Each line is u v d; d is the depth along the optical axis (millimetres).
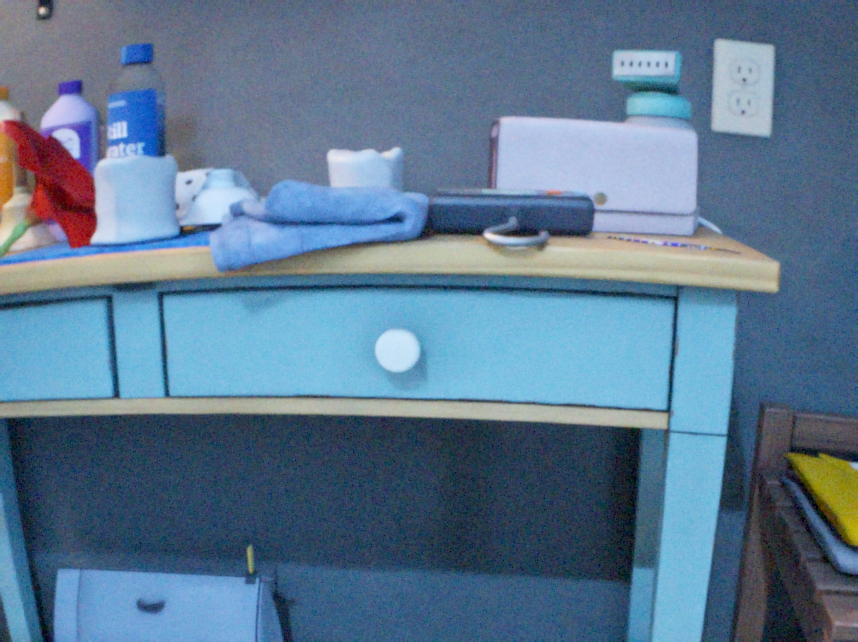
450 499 1167
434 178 992
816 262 993
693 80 914
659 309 651
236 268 610
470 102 949
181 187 751
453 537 1189
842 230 972
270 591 1248
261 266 633
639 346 665
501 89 939
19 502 1222
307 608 1254
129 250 652
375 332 677
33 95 959
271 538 1213
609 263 614
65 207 734
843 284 1001
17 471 1201
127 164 631
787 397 1069
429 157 981
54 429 1168
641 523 1090
